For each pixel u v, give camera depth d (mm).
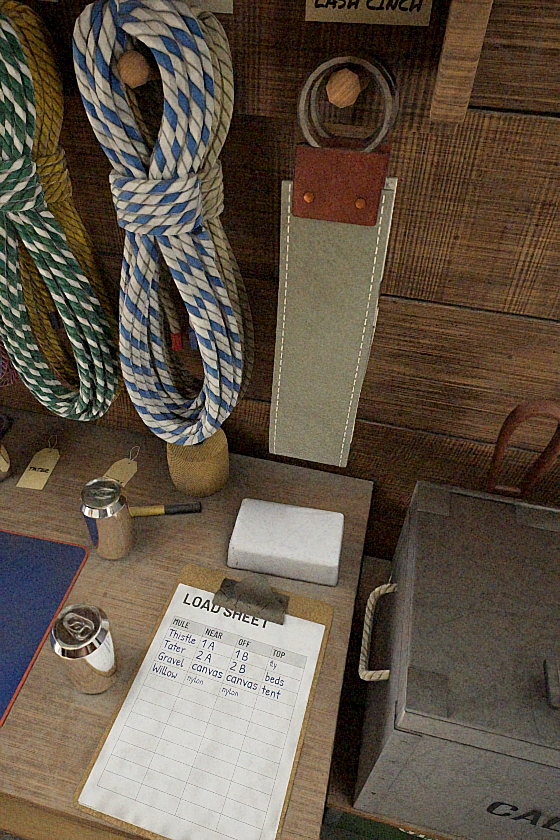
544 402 642
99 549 815
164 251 523
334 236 496
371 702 821
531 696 542
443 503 705
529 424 803
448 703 535
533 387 759
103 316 648
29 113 494
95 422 1042
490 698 540
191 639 749
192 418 716
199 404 699
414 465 915
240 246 724
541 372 741
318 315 549
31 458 978
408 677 550
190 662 727
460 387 789
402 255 679
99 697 698
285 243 511
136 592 801
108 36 413
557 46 510
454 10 320
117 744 657
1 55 458
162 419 691
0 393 1053
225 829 601
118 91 450
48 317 713
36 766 643
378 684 775
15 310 643
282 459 984
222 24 479
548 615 603
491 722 524
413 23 446
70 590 798
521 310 689
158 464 975
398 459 915
